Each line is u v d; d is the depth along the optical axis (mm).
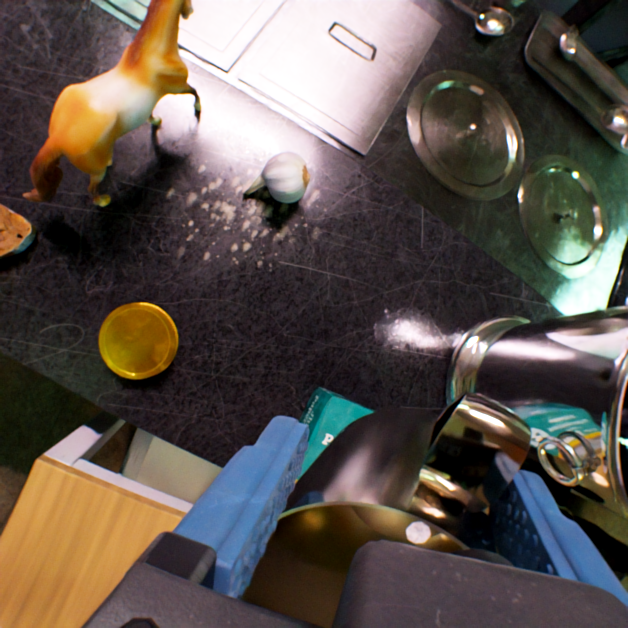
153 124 381
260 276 412
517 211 688
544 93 721
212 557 54
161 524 342
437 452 89
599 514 1901
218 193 402
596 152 757
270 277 415
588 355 278
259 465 81
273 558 125
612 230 763
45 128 354
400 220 456
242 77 552
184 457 1115
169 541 54
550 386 305
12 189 346
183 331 391
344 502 88
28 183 350
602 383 255
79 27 363
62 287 359
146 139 382
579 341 297
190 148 394
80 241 364
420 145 630
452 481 87
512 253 682
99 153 280
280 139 420
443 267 471
